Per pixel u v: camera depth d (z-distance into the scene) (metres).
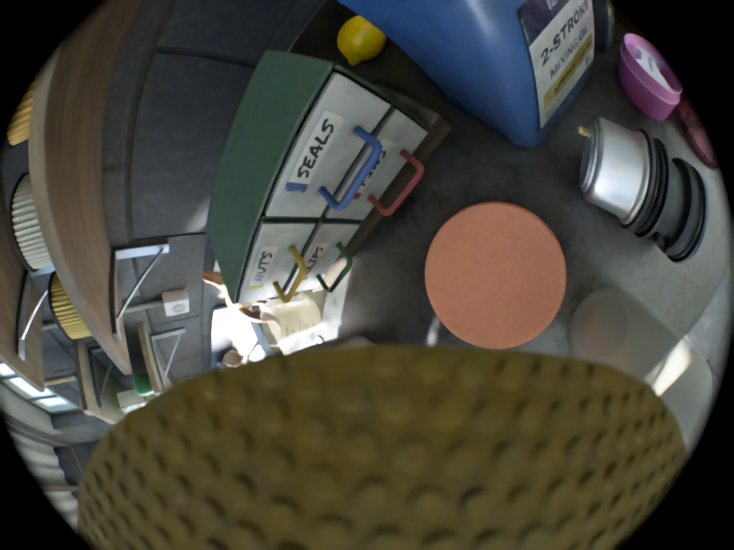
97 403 0.332
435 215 0.257
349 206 0.233
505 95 0.096
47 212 0.063
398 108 0.163
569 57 0.055
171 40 0.127
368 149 0.181
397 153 0.202
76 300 0.137
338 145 0.160
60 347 0.295
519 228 0.176
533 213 0.173
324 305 0.418
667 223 0.051
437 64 0.116
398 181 0.256
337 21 0.225
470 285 0.218
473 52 0.069
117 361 0.258
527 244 0.173
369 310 0.347
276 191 0.166
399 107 0.158
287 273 0.269
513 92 0.089
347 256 0.271
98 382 0.402
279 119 0.143
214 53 0.197
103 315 0.219
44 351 0.227
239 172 0.200
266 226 0.189
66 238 0.105
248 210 0.190
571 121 0.126
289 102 0.133
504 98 0.101
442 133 0.218
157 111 0.215
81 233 0.148
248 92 0.181
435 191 0.251
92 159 0.147
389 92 0.219
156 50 0.126
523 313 0.183
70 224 0.112
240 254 0.215
